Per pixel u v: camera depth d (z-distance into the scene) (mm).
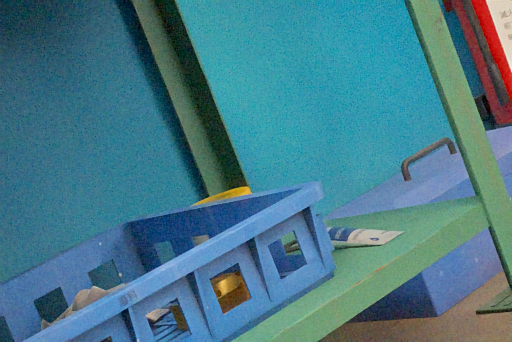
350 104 2067
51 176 1691
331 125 2033
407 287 1816
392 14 2162
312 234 1367
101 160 1745
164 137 1819
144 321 1216
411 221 1511
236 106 1912
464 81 1468
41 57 1707
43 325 1476
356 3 2109
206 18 1899
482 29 2141
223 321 1276
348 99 2066
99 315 1163
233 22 1932
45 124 1696
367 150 2077
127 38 1802
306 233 1364
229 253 1293
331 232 1516
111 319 1192
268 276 1322
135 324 1195
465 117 1460
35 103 1691
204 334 1258
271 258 1328
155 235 1613
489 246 1885
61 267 1579
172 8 1790
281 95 1974
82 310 1169
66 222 1695
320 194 1363
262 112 1944
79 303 1463
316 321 1279
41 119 1693
